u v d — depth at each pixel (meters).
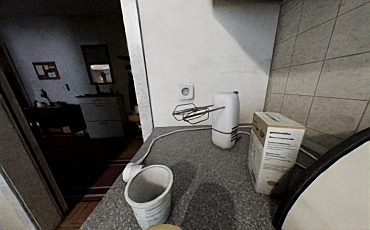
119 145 2.135
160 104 0.558
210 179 0.249
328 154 0.131
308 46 0.355
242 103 0.566
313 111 0.347
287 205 0.145
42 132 2.280
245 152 0.342
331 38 0.298
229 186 0.230
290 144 0.173
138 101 0.535
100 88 2.359
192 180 0.248
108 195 0.220
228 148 0.365
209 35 0.477
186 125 0.593
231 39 0.484
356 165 0.113
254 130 0.244
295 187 0.141
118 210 0.192
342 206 0.107
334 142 0.300
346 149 0.124
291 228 0.140
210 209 0.189
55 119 2.507
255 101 0.565
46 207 0.831
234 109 0.326
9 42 2.086
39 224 0.789
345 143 0.127
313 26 0.339
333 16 0.293
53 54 2.159
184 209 0.190
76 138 2.509
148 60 0.500
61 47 2.128
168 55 0.496
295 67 0.399
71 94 2.381
